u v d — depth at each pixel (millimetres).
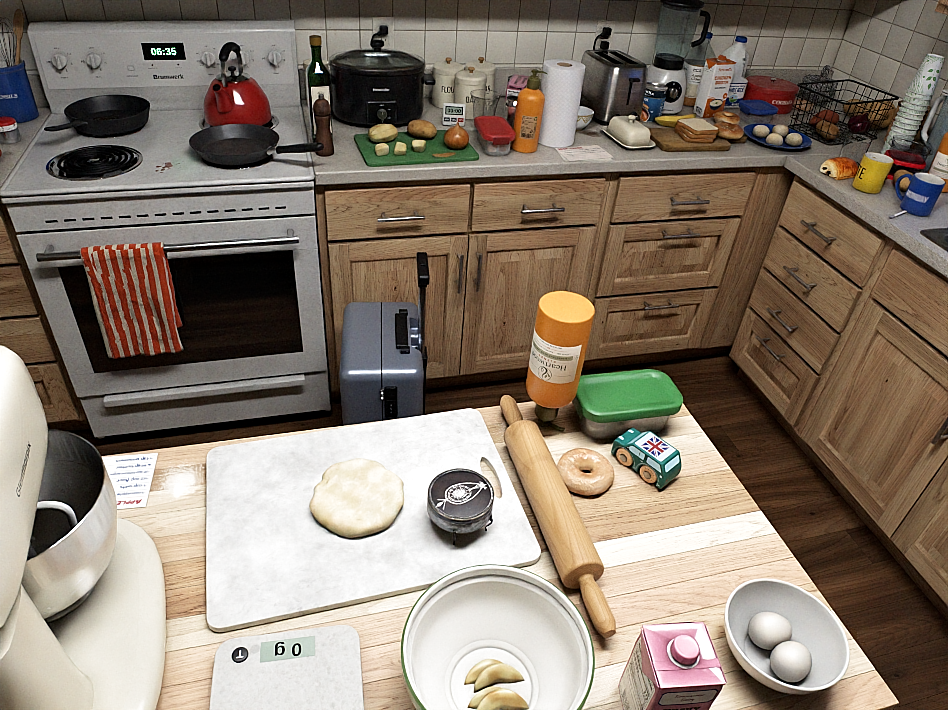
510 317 2317
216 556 852
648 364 2757
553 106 2013
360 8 2174
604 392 1076
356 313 1947
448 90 2265
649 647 670
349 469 951
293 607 804
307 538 883
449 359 2360
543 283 2265
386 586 835
